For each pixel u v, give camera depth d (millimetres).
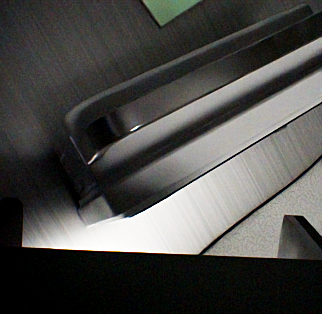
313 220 366
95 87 300
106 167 201
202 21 343
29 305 78
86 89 297
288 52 213
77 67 295
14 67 278
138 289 87
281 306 88
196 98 188
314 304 90
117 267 93
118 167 201
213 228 329
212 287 91
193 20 339
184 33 334
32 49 284
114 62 307
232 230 330
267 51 208
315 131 383
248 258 103
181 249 316
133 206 180
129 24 315
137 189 179
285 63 250
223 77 195
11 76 276
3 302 78
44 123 282
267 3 373
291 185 360
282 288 94
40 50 286
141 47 318
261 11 369
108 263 94
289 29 216
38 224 275
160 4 322
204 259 100
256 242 339
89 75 299
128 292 85
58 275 87
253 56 204
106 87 303
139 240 303
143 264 95
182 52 332
